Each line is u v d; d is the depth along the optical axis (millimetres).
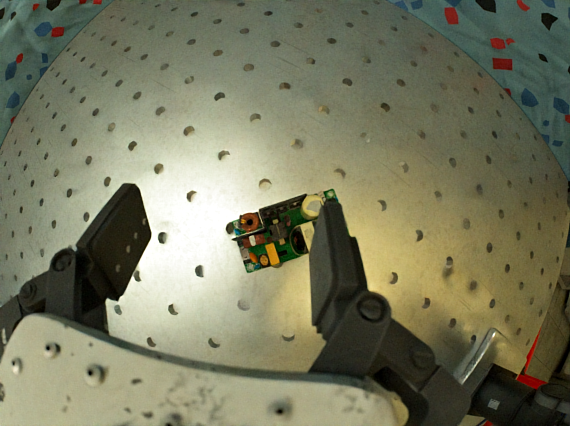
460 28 243
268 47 271
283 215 235
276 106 257
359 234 236
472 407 181
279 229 209
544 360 773
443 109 258
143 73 269
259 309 227
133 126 256
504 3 137
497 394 152
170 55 272
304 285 230
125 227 86
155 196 243
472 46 254
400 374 53
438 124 255
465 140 252
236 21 280
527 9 110
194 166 248
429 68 269
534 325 211
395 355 55
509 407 118
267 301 228
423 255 233
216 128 254
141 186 245
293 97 259
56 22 226
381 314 62
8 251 233
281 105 257
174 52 273
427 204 240
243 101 258
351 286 65
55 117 265
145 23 288
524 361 190
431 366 51
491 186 243
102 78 271
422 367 51
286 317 225
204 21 282
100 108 263
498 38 200
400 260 232
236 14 283
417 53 273
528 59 179
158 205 242
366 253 234
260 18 281
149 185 245
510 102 266
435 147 250
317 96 259
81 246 62
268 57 268
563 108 172
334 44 272
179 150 250
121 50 279
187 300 228
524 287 222
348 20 281
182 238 237
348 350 52
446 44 279
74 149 254
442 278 228
